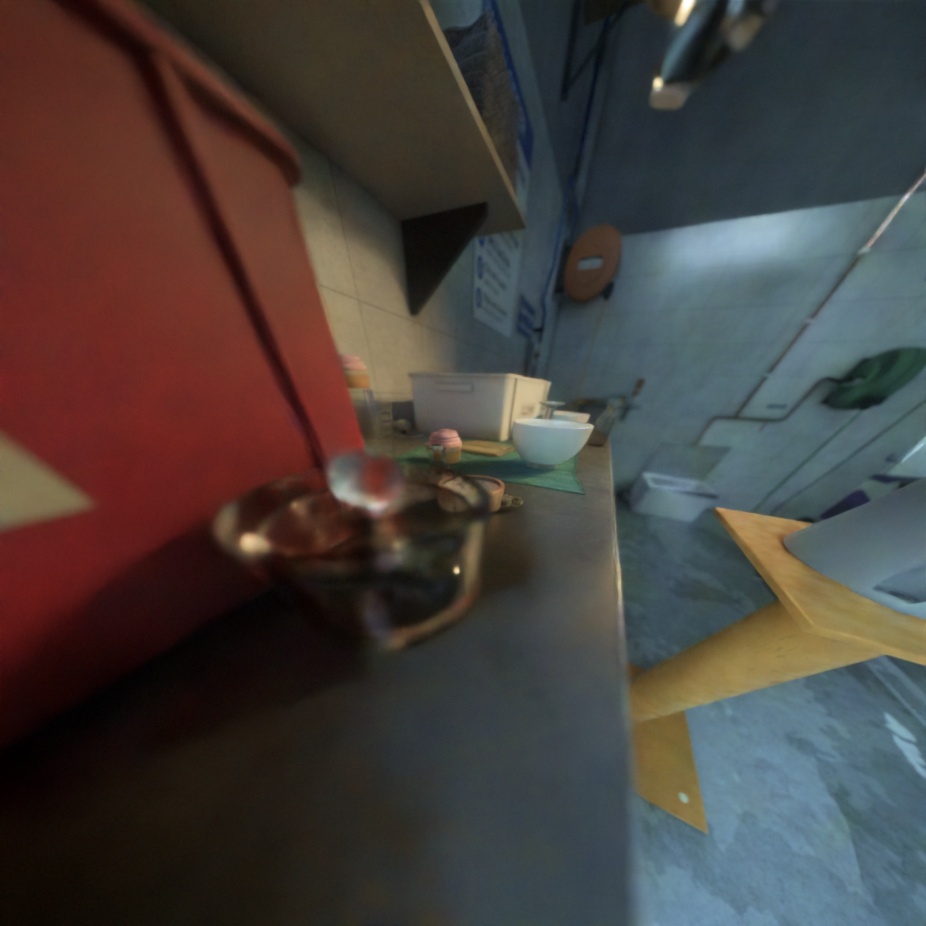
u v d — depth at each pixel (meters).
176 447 0.086
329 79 0.300
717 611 1.193
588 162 1.364
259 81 0.305
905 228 1.171
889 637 0.201
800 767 0.691
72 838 0.062
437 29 0.258
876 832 0.591
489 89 0.370
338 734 0.082
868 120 1.059
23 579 0.068
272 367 0.104
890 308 1.315
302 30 0.259
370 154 0.394
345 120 0.345
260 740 0.080
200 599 0.107
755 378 1.663
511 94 0.410
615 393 2.013
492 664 0.105
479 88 0.362
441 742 0.081
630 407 1.895
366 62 0.282
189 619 0.106
